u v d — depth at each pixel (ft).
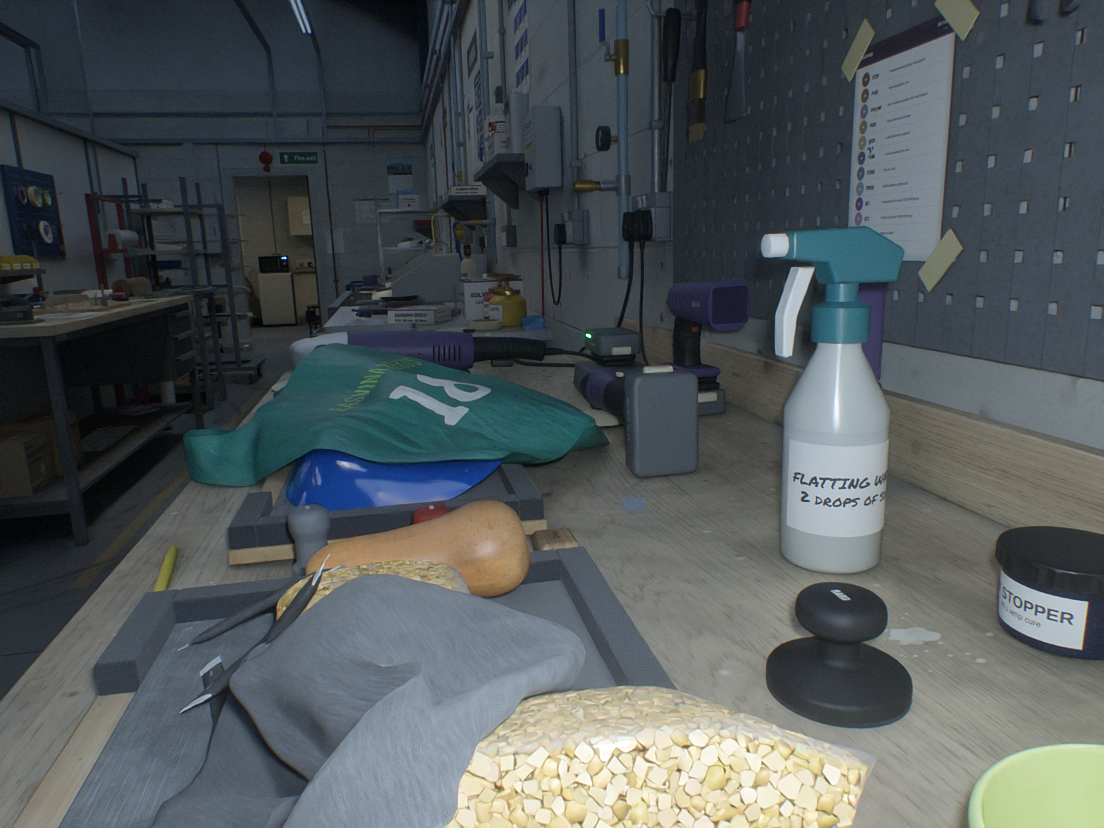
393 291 11.699
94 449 12.986
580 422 2.616
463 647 0.857
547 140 7.262
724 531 2.115
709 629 1.583
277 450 2.506
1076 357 1.874
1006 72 2.019
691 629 1.586
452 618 0.890
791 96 3.206
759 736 0.627
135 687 1.319
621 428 3.335
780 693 1.319
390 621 0.858
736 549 1.989
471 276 11.327
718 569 1.871
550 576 1.680
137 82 29.055
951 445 2.262
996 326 2.116
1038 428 2.084
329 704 0.836
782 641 1.527
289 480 2.411
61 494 10.546
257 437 2.669
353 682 0.818
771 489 2.458
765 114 3.298
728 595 1.732
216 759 1.058
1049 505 1.932
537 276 9.082
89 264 17.333
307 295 41.509
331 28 29.976
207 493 2.602
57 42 28.296
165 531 2.252
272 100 29.588
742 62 3.130
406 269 16.391
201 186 29.840
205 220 29.714
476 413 2.640
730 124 3.635
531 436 2.557
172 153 29.415
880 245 1.735
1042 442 1.939
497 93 9.181
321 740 0.867
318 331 4.971
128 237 16.970
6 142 13.909
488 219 12.536
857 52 2.623
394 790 0.587
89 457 12.486
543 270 7.957
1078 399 1.954
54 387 9.991
